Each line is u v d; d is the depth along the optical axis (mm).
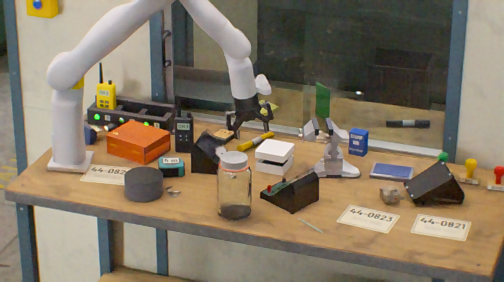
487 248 3425
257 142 3960
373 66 6126
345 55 6513
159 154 3892
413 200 3608
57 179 3763
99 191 3699
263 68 6697
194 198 3665
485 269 3330
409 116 4163
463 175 3756
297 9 6493
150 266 4421
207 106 4188
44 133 4330
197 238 4306
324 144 3978
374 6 6350
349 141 3901
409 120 4090
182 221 3552
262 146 3816
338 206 3628
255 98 3841
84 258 4502
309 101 4263
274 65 6669
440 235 3483
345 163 3810
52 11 4068
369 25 6401
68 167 3798
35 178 3767
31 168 3824
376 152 3931
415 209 3614
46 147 4352
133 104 4084
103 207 3621
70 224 4458
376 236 3480
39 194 3680
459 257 3384
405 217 3573
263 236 3484
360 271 4150
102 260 4401
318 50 6551
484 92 3749
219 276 4342
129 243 4408
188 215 3577
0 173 5756
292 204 3574
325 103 4103
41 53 4198
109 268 4406
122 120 4038
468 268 3335
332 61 6551
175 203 3638
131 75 4120
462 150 3851
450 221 3551
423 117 4157
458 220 3556
